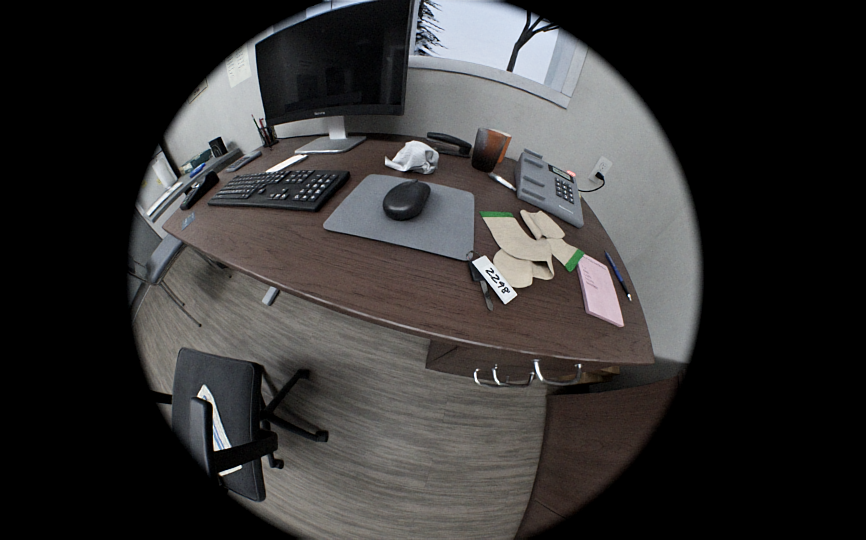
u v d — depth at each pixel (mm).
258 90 390
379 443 586
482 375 591
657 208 359
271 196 271
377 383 743
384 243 236
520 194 339
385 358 814
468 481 487
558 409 573
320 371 739
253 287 938
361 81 289
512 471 498
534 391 736
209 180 330
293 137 589
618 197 455
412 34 284
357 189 304
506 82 329
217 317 778
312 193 275
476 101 416
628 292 220
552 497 280
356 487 445
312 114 367
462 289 206
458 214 280
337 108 353
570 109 315
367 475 489
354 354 809
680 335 244
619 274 245
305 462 475
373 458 542
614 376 574
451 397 728
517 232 275
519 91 342
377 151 439
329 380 722
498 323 185
